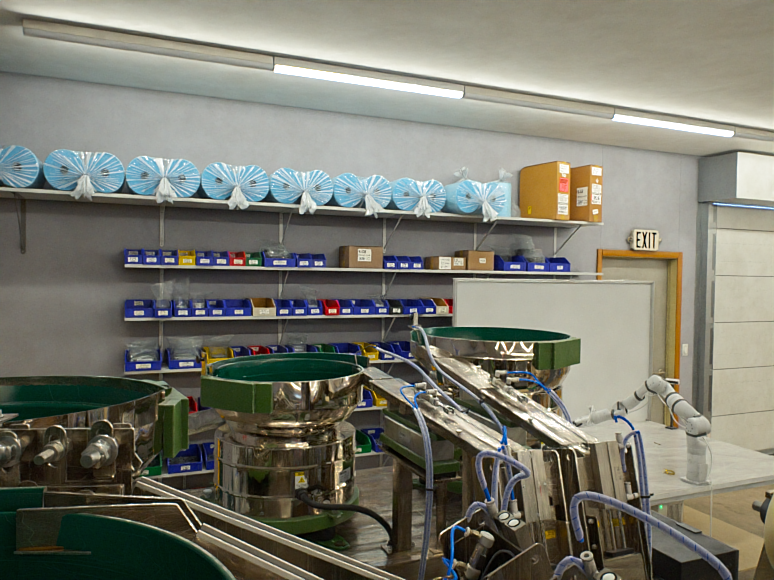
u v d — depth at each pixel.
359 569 0.808
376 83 3.694
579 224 5.121
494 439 1.215
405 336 4.893
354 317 4.403
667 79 3.741
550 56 3.380
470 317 4.081
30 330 3.882
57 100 3.906
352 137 4.676
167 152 4.168
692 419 3.291
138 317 3.846
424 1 2.722
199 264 3.965
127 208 4.081
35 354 3.897
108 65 3.639
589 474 1.175
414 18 2.905
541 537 1.094
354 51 3.348
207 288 4.293
